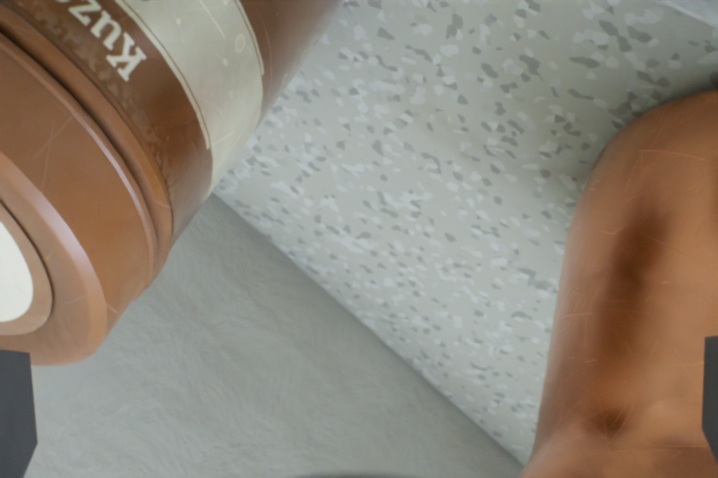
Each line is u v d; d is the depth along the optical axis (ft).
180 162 0.698
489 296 1.038
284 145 1.009
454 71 0.864
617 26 0.774
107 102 0.644
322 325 1.146
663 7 0.749
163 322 1.061
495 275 1.013
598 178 0.804
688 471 0.633
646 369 0.683
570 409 0.710
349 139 0.968
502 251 0.987
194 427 1.052
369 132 0.951
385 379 1.169
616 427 0.673
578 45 0.799
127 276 0.686
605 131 0.844
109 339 1.031
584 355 0.723
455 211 0.976
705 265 0.697
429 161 0.945
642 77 0.796
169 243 0.718
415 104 0.906
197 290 1.086
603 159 0.819
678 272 0.703
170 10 0.680
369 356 1.166
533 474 0.684
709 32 0.748
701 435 0.649
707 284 0.691
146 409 1.033
